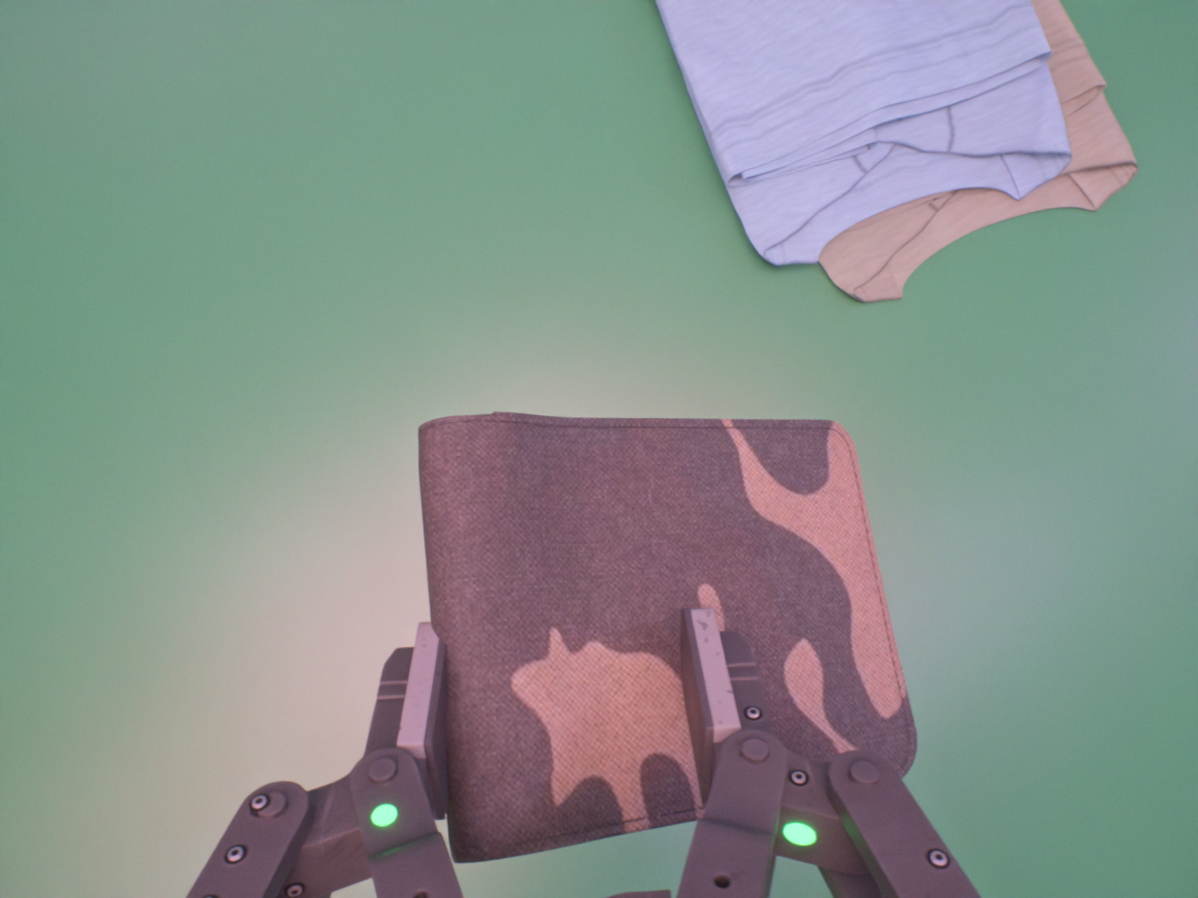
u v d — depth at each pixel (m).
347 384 0.361
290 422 0.359
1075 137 0.365
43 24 0.378
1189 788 0.344
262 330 0.363
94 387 0.360
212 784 0.342
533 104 0.375
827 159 0.356
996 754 0.345
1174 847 0.341
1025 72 0.351
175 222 0.368
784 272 0.367
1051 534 0.355
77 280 0.365
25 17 0.379
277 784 0.165
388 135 0.373
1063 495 0.357
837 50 0.352
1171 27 0.381
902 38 0.354
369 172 0.371
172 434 0.358
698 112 0.369
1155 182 0.373
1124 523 0.356
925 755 0.345
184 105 0.374
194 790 0.342
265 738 0.344
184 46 0.378
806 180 0.357
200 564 0.352
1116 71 0.378
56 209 0.369
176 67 0.376
